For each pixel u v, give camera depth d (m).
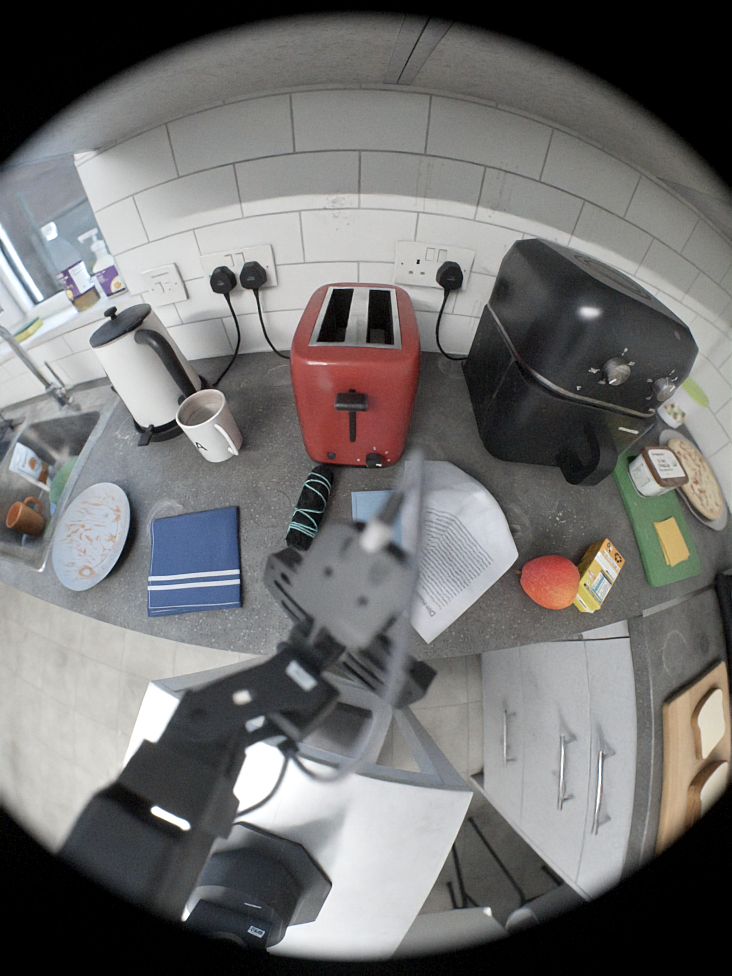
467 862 0.509
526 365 0.292
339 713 0.691
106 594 0.316
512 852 0.504
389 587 0.106
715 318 0.312
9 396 0.560
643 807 0.131
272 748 0.253
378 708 0.060
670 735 0.173
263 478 0.419
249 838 0.174
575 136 0.153
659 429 0.508
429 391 0.518
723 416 0.394
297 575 0.123
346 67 0.105
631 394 0.245
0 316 0.393
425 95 0.156
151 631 0.298
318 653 0.134
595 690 0.364
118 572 0.335
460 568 0.348
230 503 0.397
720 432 0.411
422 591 0.335
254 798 0.213
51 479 0.572
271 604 0.328
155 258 0.359
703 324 0.344
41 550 0.336
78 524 0.363
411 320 0.315
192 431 0.356
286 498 0.402
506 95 0.118
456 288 0.425
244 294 0.462
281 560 0.195
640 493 0.387
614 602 0.312
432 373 0.548
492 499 0.348
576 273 0.196
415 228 0.355
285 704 0.110
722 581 0.270
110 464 0.434
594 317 0.194
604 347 0.207
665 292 0.327
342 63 0.096
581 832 0.210
